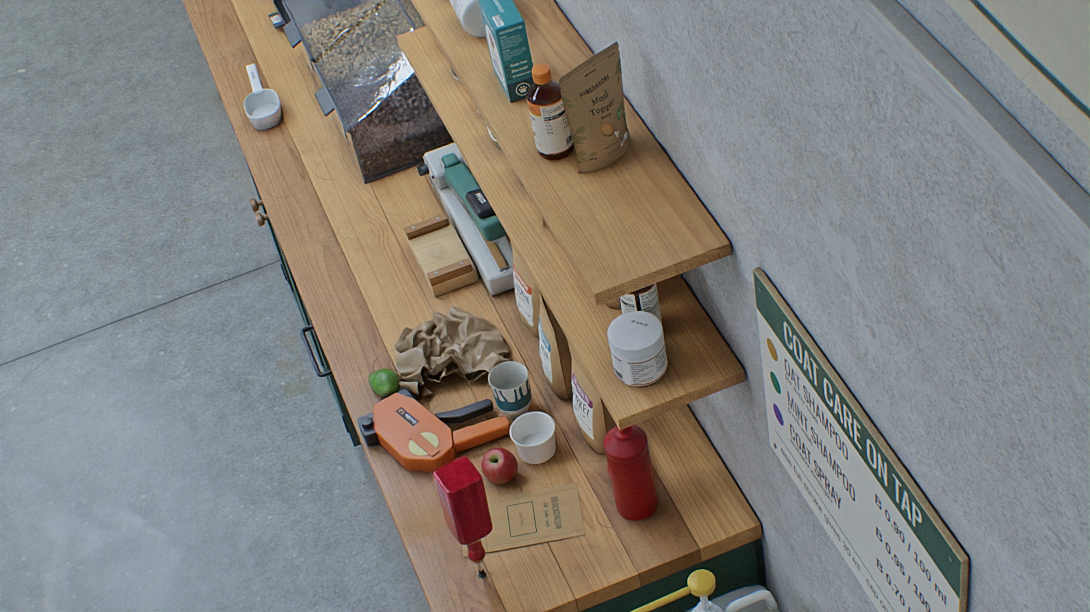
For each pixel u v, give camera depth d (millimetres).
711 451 3352
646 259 2728
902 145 1921
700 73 2561
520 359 3611
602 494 3321
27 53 6387
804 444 2689
